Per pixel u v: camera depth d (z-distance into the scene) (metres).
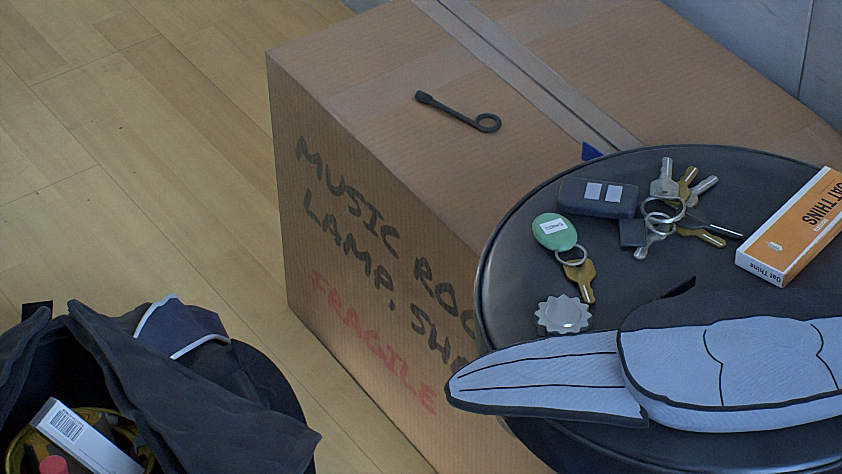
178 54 2.333
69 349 1.832
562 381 1.219
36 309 1.773
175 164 2.167
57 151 2.188
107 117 2.237
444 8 1.805
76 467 1.671
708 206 1.372
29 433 1.711
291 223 1.870
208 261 2.039
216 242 2.062
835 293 1.251
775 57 1.720
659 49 1.739
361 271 1.762
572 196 1.362
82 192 2.131
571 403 1.207
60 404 1.635
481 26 1.772
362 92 1.695
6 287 2.011
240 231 2.076
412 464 1.811
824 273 1.315
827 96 1.681
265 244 2.059
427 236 1.598
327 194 1.756
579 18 1.779
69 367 1.846
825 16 1.637
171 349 1.694
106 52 2.338
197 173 2.154
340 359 1.906
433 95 1.690
